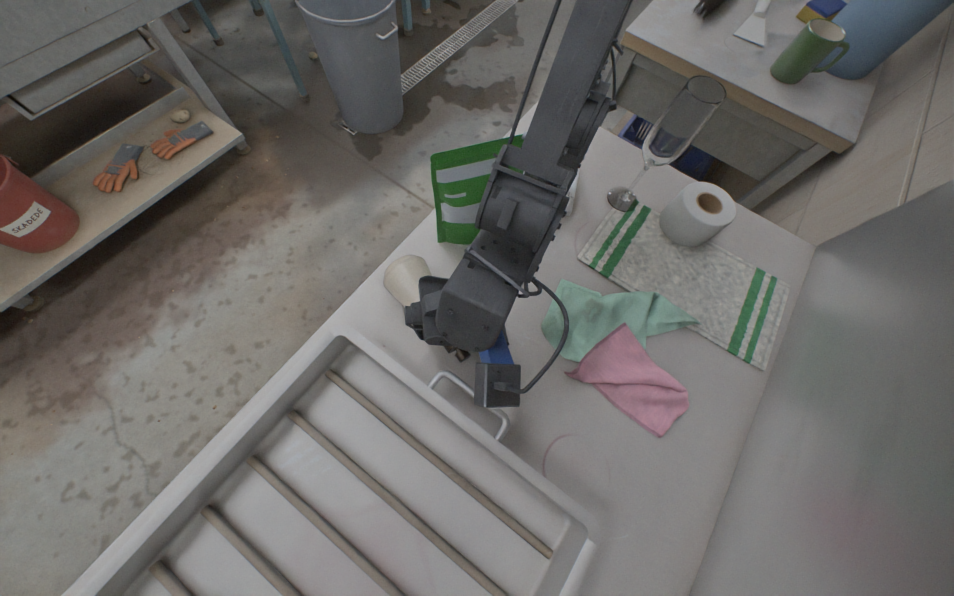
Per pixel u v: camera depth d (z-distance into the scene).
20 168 1.601
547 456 0.459
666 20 0.845
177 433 1.238
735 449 0.478
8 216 1.033
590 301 0.514
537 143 0.258
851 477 0.338
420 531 0.405
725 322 0.545
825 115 0.753
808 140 0.784
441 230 0.533
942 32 0.737
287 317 1.423
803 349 0.494
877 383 0.373
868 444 0.343
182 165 1.357
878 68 0.830
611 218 0.605
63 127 1.704
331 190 1.671
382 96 1.637
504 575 0.405
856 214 0.613
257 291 1.456
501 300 0.282
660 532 0.435
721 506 0.450
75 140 1.680
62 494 1.148
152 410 1.261
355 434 0.450
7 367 1.282
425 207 1.671
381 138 1.815
